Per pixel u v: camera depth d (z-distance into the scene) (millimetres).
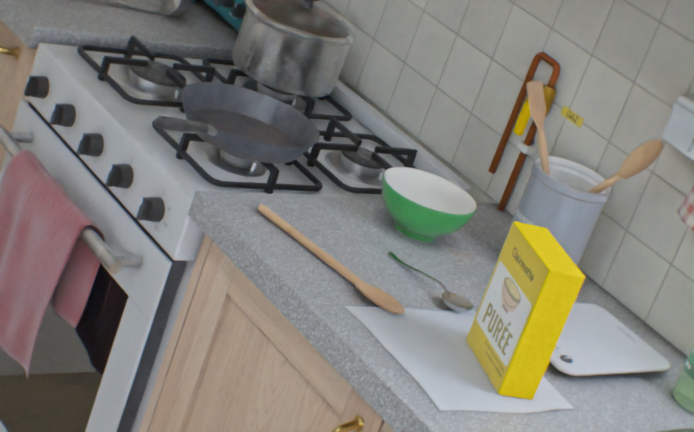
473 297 2297
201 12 3093
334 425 2122
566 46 2571
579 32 2550
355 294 2173
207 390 2354
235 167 2489
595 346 2239
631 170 2367
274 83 2761
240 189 2427
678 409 2188
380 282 2236
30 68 2771
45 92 2671
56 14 2798
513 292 2054
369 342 2057
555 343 2026
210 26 3032
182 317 2397
